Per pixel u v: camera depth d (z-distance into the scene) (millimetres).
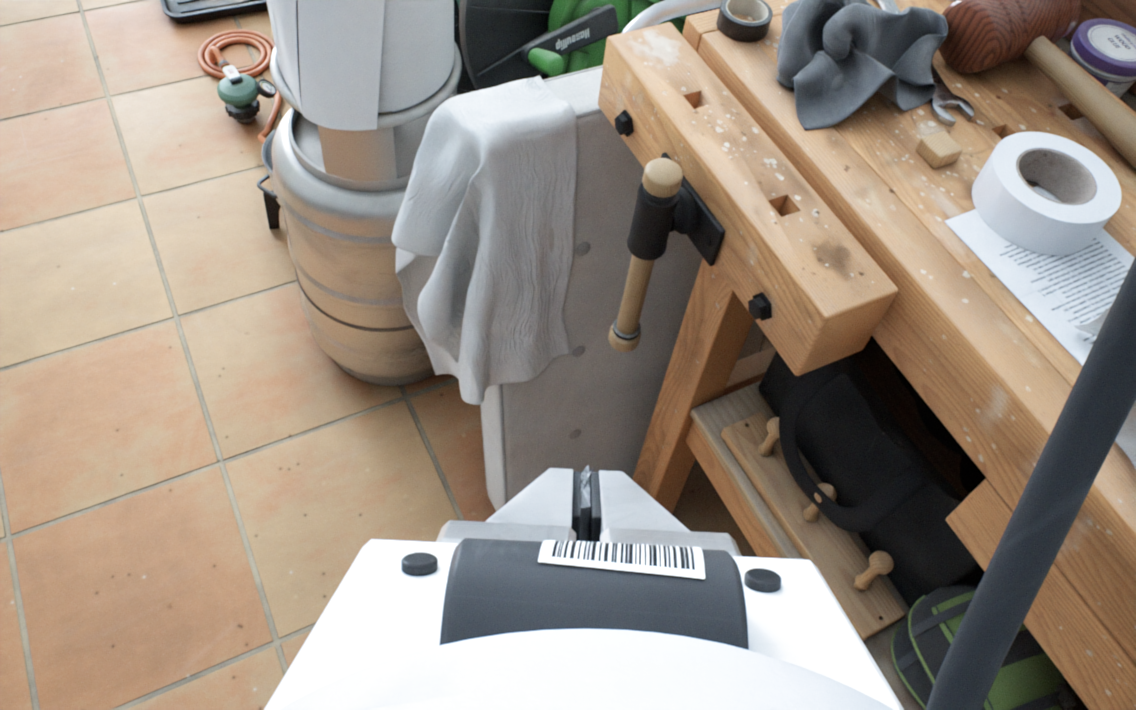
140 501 1459
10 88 1978
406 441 1565
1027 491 75
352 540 1453
